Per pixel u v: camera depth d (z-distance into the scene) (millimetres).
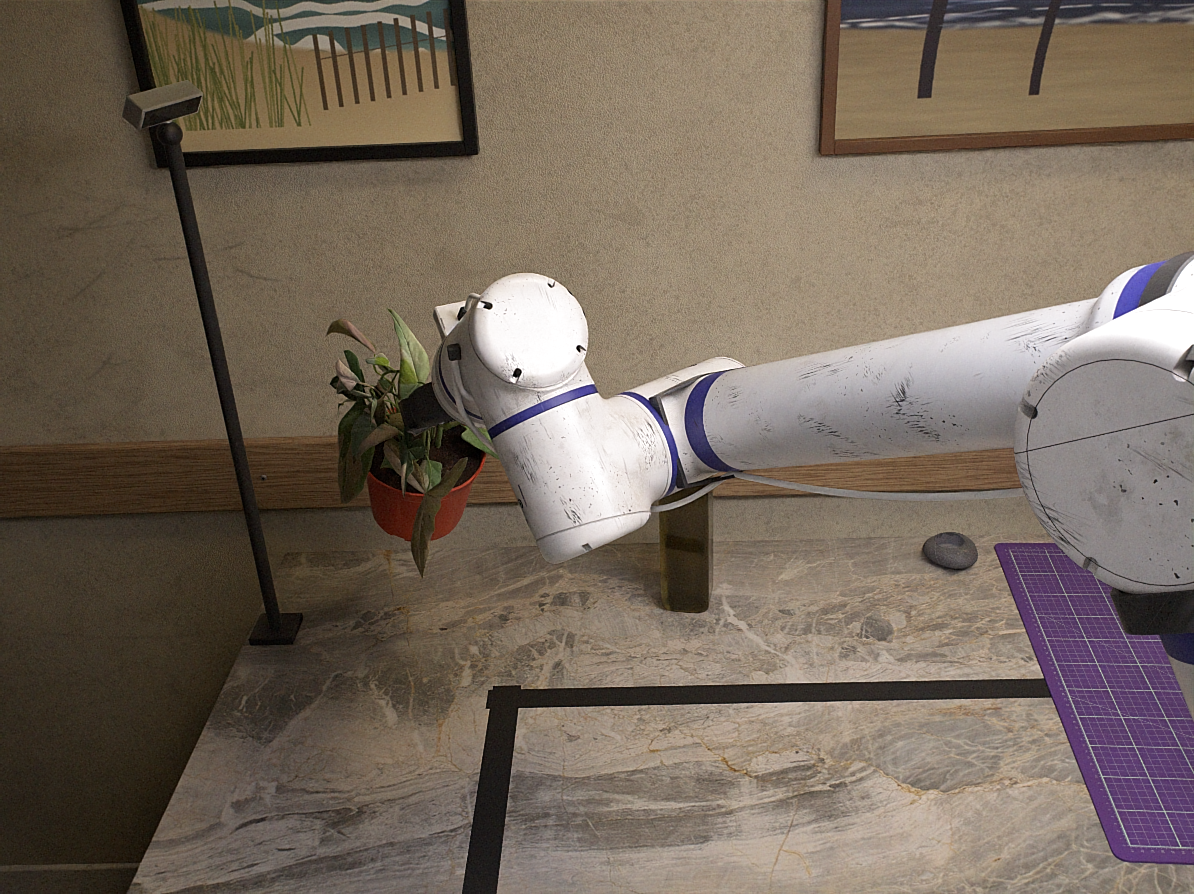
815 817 1305
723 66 1553
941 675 1504
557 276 1695
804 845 1271
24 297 1732
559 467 965
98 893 2291
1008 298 1692
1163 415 469
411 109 1579
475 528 1898
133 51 1544
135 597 1979
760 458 957
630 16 1527
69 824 2227
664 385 1046
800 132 1590
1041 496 528
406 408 1182
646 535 1895
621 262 1682
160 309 1735
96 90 1590
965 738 1403
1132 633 513
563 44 1546
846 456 886
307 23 1532
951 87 1548
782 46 1540
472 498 1846
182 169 1346
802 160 1608
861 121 1571
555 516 970
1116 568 509
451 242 1675
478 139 1599
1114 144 1587
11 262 1707
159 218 1671
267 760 1428
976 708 1447
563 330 976
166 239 1685
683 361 1751
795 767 1374
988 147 1572
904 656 1541
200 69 1563
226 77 1567
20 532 1924
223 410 1485
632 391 1042
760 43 1539
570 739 1434
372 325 1738
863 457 878
